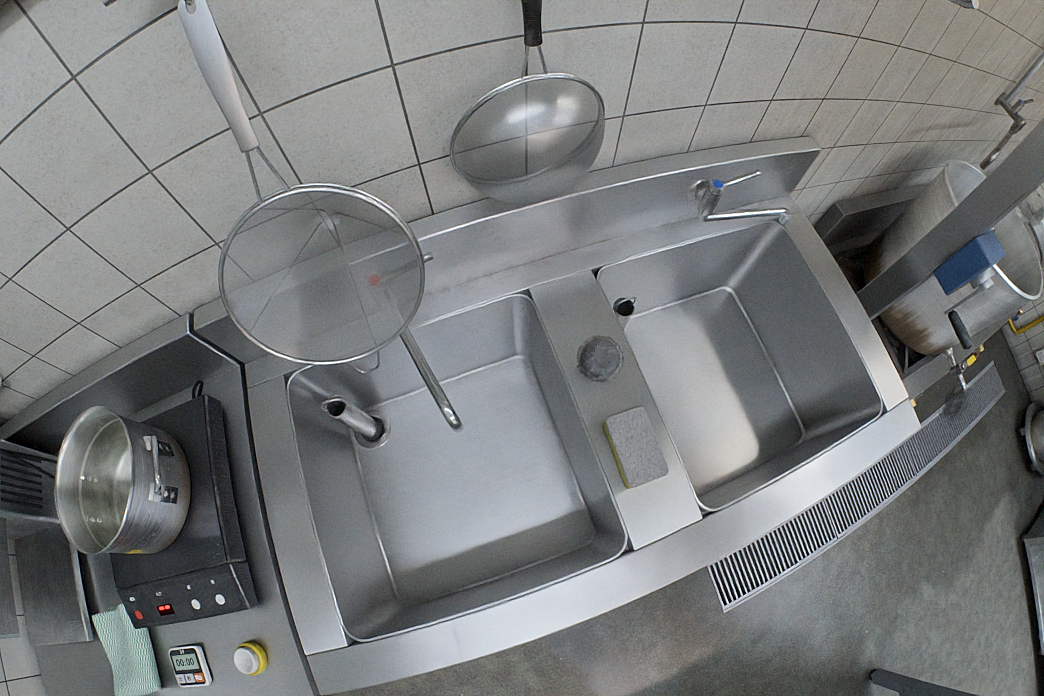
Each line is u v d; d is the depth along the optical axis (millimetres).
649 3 381
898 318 1006
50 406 500
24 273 314
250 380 677
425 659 537
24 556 496
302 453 650
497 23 365
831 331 758
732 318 1030
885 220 1159
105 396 563
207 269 508
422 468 907
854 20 423
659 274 860
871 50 487
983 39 435
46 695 417
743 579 1399
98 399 559
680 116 576
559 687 1177
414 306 475
